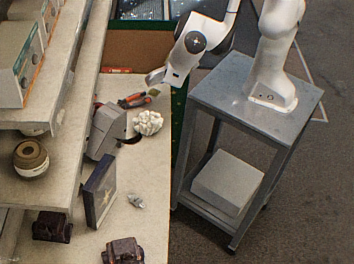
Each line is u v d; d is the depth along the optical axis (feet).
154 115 3.992
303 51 8.554
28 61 1.829
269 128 3.800
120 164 3.926
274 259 5.854
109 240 3.481
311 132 7.092
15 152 2.393
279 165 3.936
